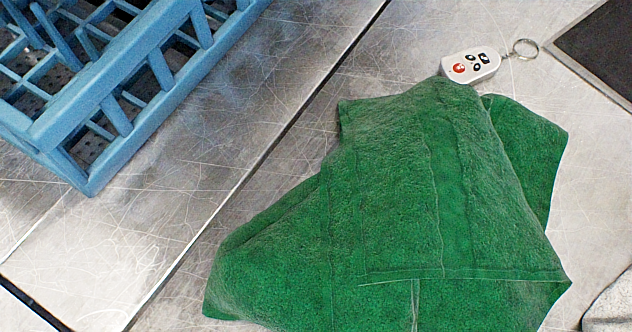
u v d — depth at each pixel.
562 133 0.461
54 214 0.464
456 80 0.491
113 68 0.411
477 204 0.395
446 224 0.385
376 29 0.537
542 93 0.494
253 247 0.394
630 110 0.480
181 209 0.460
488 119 0.431
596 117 0.480
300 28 0.543
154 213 0.460
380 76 0.512
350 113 0.466
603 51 0.508
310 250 0.397
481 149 0.415
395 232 0.380
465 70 0.496
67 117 0.395
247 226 0.427
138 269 0.438
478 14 0.539
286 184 0.466
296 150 0.481
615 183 0.451
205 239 0.447
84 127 0.487
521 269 0.386
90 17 0.542
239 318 0.412
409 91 0.464
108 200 0.468
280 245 0.396
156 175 0.476
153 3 0.546
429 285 0.388
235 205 0.459
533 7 0.540
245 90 0.512
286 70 0.520
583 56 0.507
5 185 0.479
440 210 0.387
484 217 0.392
